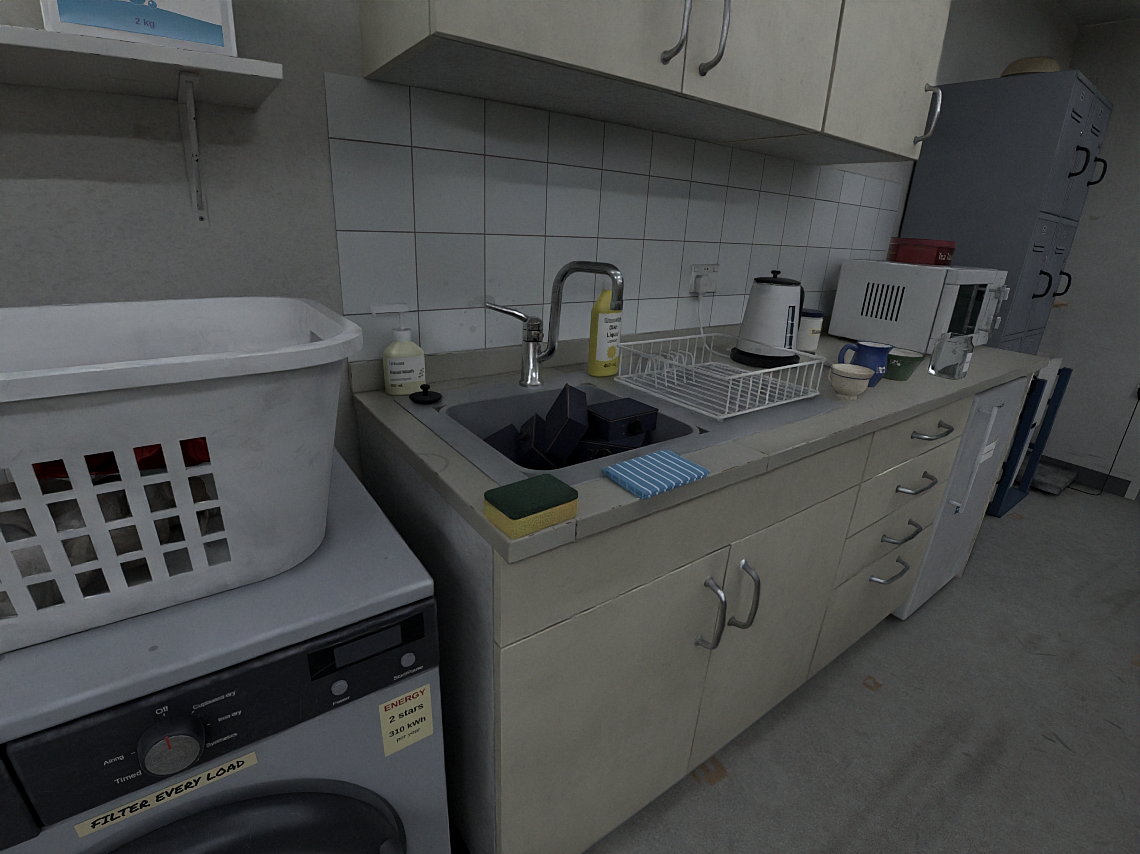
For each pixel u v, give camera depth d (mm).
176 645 477
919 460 1345
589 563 710
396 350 1007
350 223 948
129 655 461
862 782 1258
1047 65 1812
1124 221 2640
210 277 855
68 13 539
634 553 761
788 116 1079
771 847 1113
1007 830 1147
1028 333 2082
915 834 1141
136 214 775
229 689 486
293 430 519
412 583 581
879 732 1394
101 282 775
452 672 836
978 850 1107
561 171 1158
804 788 1242
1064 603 1931
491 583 648
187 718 466
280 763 549
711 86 939
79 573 490
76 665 446
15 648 453
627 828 1144
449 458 772
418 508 831
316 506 593
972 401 1460
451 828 1127
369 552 631
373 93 903
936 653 1676
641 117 1120
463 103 995
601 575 733
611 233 1287
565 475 730
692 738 1071
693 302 1530
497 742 731
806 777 1269
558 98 988
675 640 905
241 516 523
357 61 878
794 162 1600
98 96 709
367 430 1007
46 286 739
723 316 1626
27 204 701
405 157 966
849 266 1761
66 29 543
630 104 1007
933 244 1654
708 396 1112
